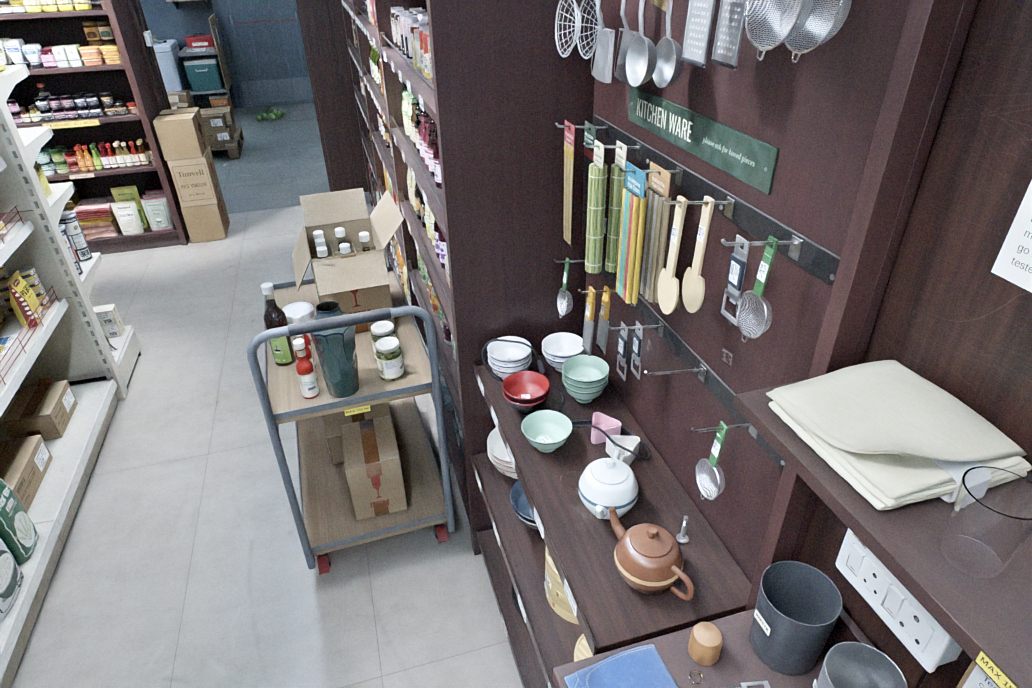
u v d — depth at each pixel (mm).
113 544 2353
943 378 762
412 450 2485
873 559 863
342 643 2003
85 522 2446
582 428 1609
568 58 1487
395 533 2154
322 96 4781
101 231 4470
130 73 4028
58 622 2088
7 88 2502
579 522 1354
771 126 949
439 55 1408
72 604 2143
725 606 1179
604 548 1296
